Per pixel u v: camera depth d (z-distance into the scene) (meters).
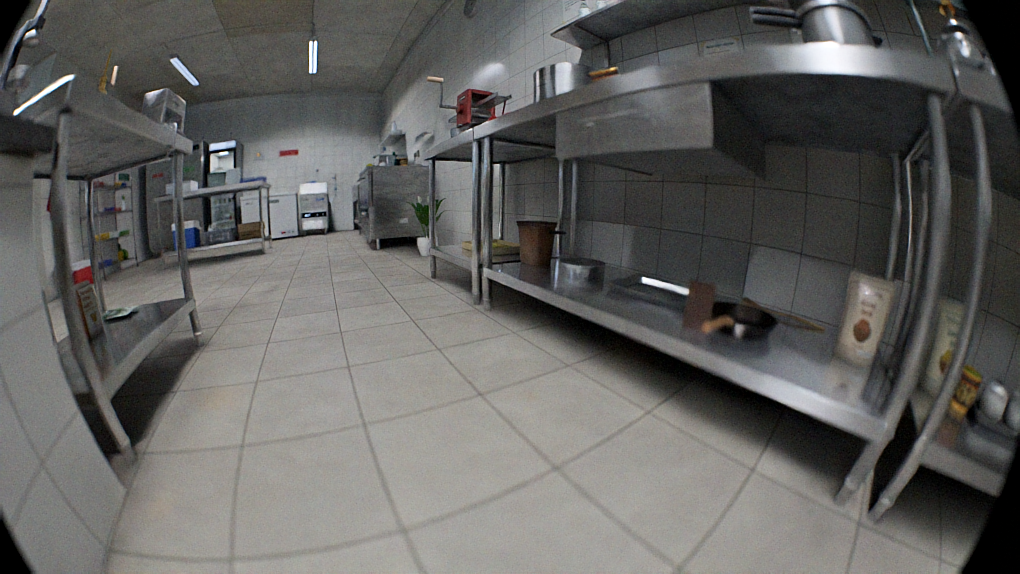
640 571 0.297
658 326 0.698
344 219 6.061
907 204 0.330
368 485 0.468
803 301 0.714
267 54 3.032
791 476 0.375
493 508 0.442
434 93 3.165
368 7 2.589
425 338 1.114
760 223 0.828
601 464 0.532
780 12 0.346
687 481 0.452
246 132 4.510
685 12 0.797
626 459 0.537
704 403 0.683
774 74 0.319
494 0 1.917
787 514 0.297
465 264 1.518
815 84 0.298
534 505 0.447
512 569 0.327
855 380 0.340
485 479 0.507
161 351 0.775
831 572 0.139
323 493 0.429
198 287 1.707
